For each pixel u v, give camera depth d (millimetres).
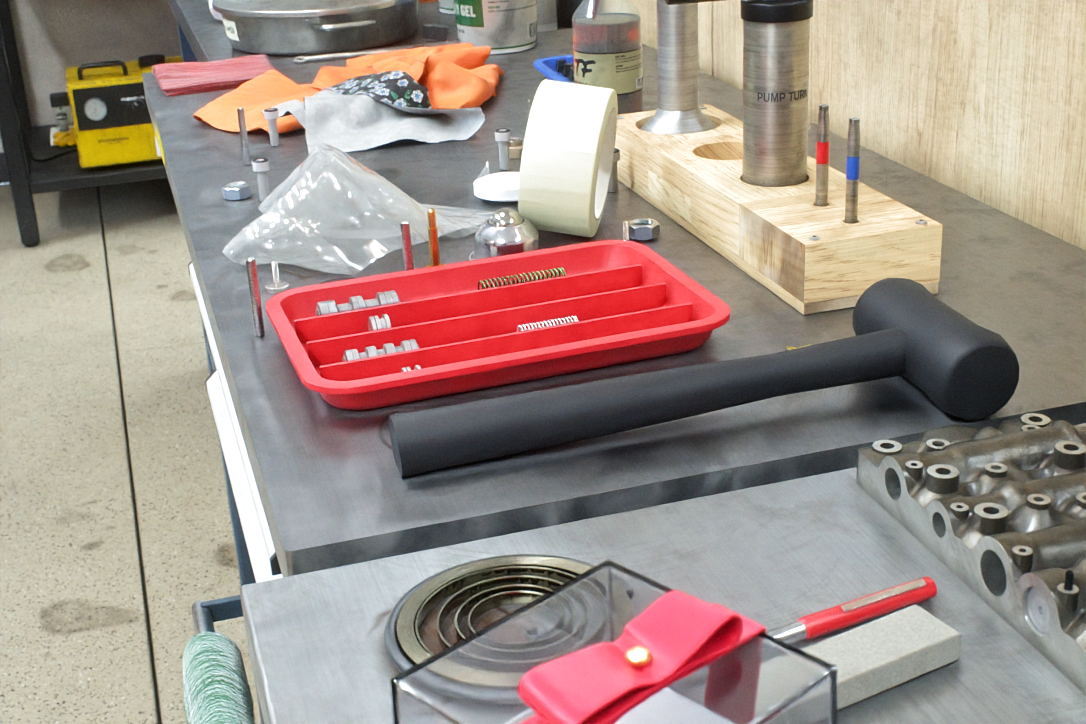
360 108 1385
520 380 823
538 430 731
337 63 1699
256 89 1512
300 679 574
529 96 1493
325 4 1831
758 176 1001
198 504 2665
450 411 728
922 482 651
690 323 838
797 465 731
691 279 905
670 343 842
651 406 744
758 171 999
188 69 1660
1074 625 547
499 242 1005
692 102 1155
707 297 875
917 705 539
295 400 821
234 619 2304
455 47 1660
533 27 1713
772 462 726
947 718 531
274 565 762
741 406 785
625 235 1028
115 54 4749
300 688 568
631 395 741
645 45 1707
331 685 569
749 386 756
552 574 627
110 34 4722
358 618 612
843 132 1313
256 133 1404
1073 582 556
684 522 673
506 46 1696
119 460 2849
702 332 847
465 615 607
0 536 2590
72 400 3129
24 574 2464
